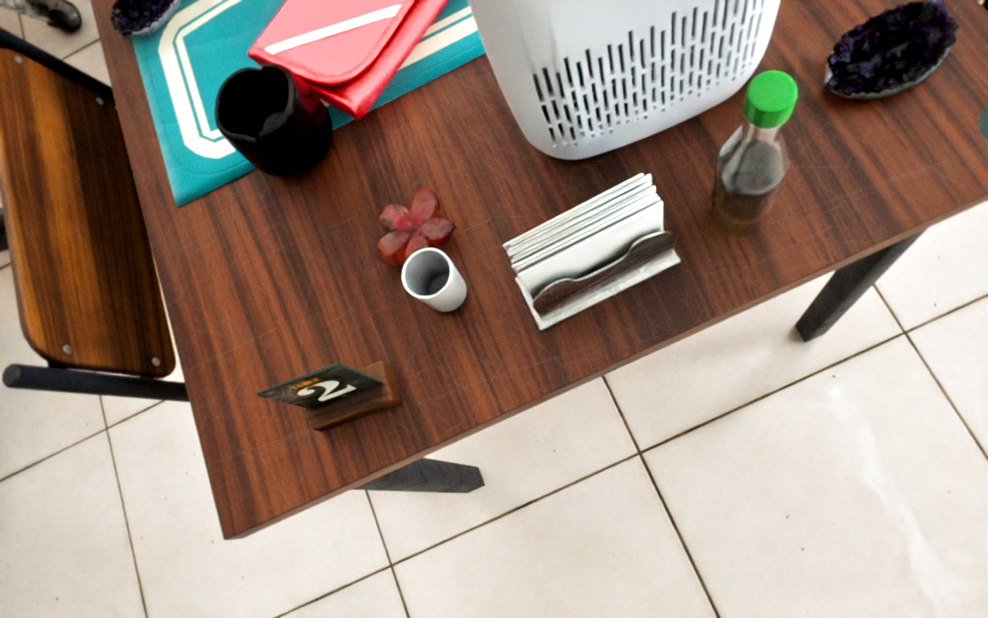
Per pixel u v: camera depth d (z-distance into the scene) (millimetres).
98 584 1446
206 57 771
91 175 800
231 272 691
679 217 607
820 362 1258
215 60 767
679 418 1284
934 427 1190
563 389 599
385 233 665
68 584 1460
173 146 747
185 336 683
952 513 1150
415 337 630
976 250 1251
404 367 625
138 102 777
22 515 1528
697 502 1239
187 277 701
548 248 504
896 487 1178
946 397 1198
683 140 625
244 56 759
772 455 1233
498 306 621
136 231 824
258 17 770
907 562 1146
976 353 1207
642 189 503
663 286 594
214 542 1416
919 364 1221
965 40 594
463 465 1232
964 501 1151
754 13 518
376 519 1356
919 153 577
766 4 519
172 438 1500
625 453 1289
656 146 629
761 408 1258
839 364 1250
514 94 532
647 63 525
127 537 1460
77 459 1536
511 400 596
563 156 623
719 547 1212
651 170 624
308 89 659
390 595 1312
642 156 630
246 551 1396
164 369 761
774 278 575
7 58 768
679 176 617
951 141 574
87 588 1449
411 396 616
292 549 1376
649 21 480
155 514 1460
